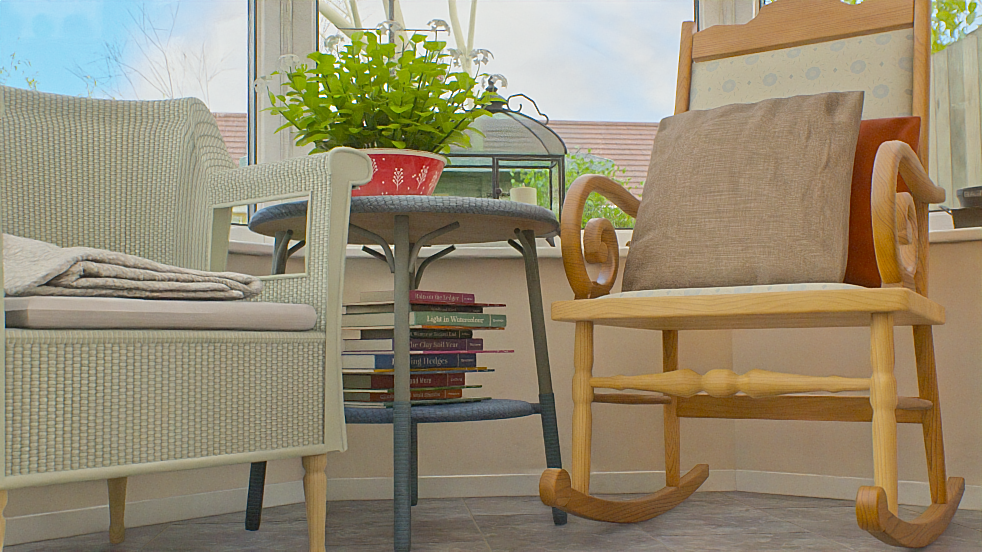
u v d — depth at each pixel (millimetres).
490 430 2583
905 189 2041
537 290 2166
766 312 1775
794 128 2036
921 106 2133
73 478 1384
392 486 2539
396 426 1859
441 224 2069
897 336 2406
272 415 1644
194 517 2282
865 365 2447
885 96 2171
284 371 1667
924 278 2043
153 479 2227
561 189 2638
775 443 2573
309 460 1723
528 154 2626
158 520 2218
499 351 2152
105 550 1926
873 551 1830
